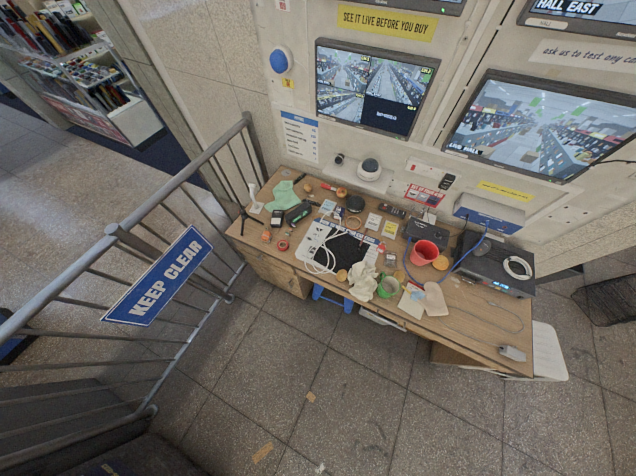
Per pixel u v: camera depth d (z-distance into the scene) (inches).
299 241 41.00
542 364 42.41
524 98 21.60
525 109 22.23
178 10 33.65
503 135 24.90
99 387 36.11
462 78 24.52
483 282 35.82
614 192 26.72
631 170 24.36
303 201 45.73
